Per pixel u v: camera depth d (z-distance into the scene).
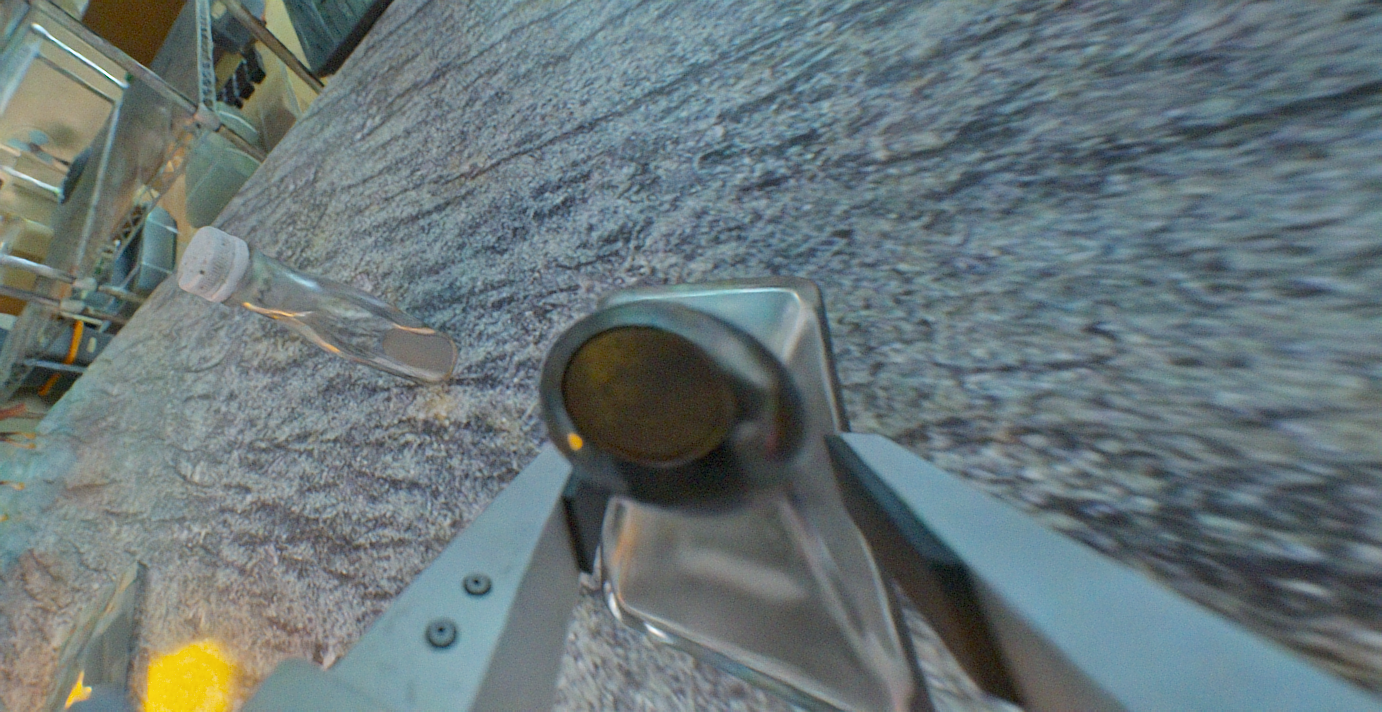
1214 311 0.120
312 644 0.247
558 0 0.289
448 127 0.320
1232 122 0.128
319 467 0.290
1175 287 0.123
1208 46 0.135
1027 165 0.141
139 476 0.470
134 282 1.614
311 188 0.433
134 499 0.458
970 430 0.130
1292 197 0.121
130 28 1.393
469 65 0.329
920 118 0.158
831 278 0.155
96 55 4.203
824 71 0.179
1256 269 0.120
